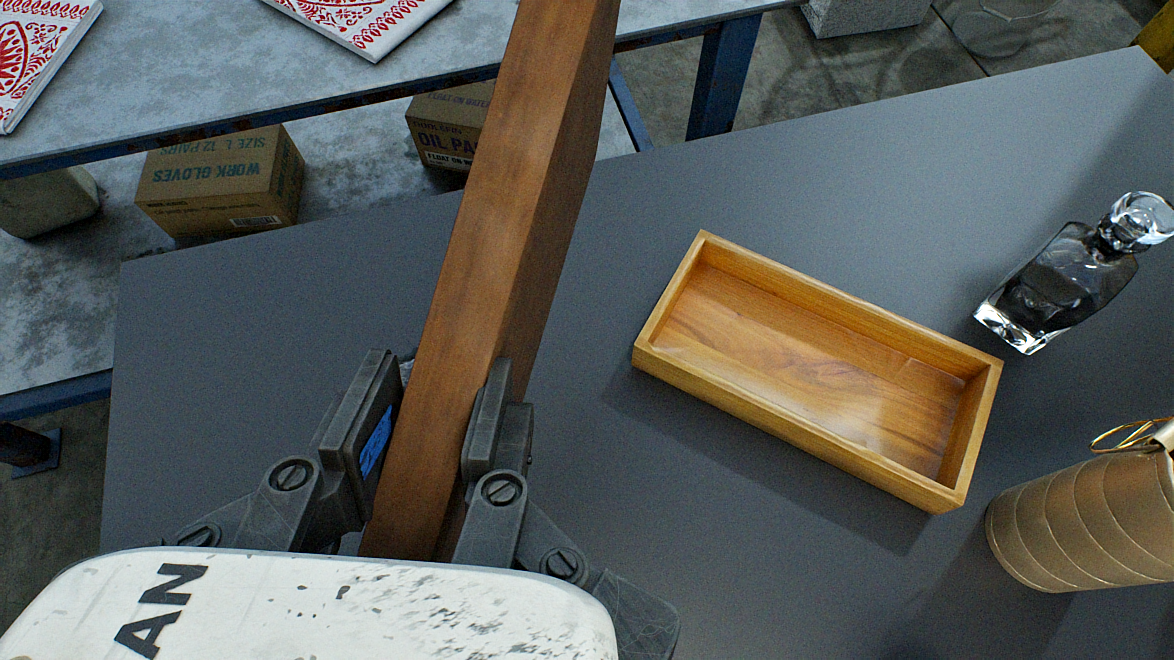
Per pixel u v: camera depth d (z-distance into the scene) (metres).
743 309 0.641
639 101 1.919
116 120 0.735
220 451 0.589
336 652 0.096
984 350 0.631
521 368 0.328
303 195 1.455
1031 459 0.581
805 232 0.696
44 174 1.300
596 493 0.569
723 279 0.658
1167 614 0.522
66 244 1.397
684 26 0.811
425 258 0.684
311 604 0.102
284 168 1.382
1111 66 0.810
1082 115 0.772
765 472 0.577
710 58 0.953
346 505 0.151
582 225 0.702
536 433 0.595
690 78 1.962
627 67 1.985
